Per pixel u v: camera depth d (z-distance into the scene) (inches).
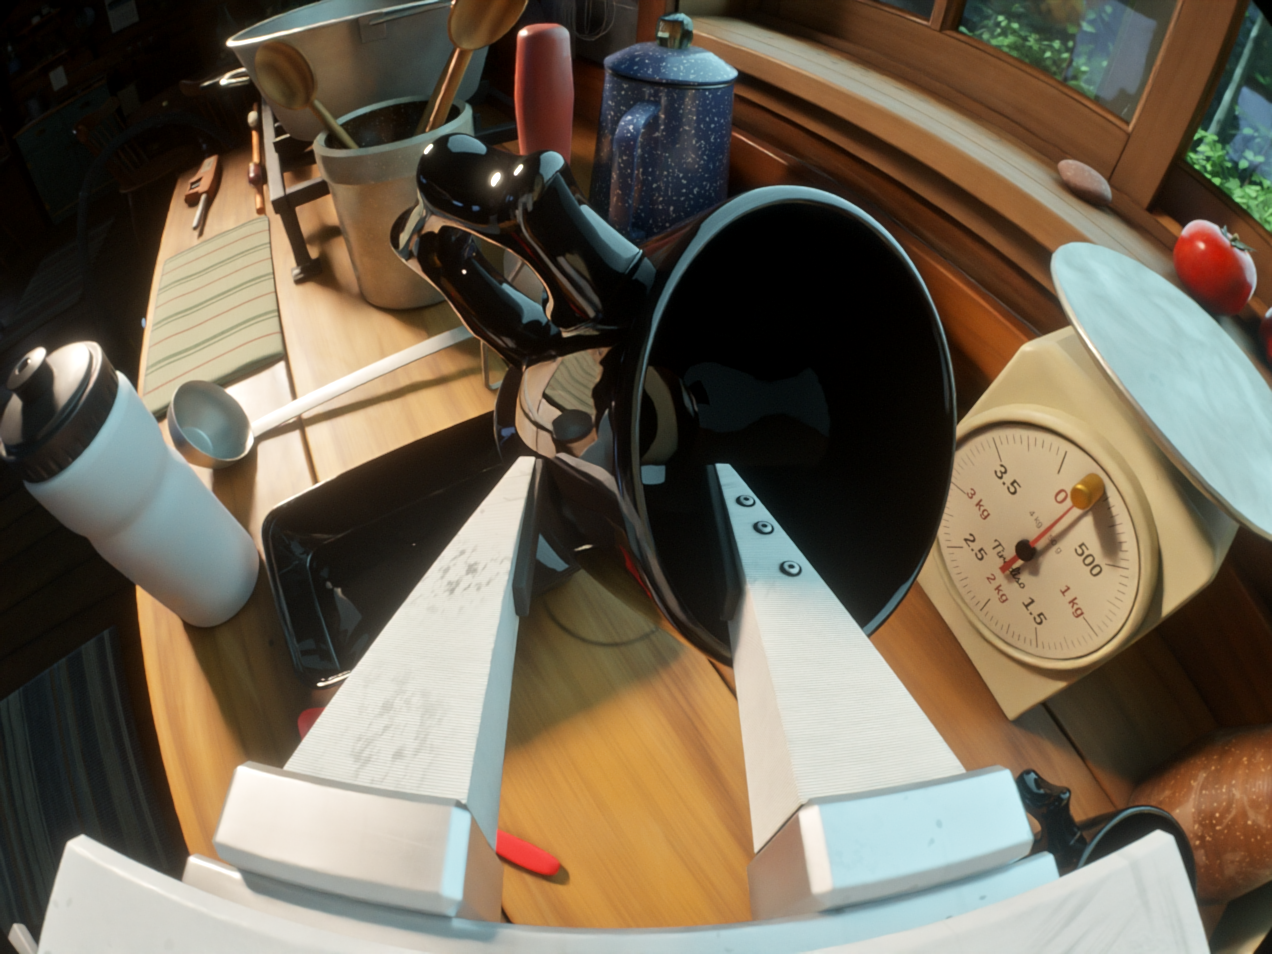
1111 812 5.87
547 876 8.89
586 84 26.72
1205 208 10.59
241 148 28.03
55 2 57.01
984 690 11.30
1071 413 8.00
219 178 25.27
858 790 2.09
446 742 2.21
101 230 90.29
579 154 25.39
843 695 2.53
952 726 10.82
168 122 35.24
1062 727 10.70
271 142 19.55
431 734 2.23
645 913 8.57
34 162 80.27
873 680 2.61
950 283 15.11
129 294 73.86
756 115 19.66
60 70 73.75
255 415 14.75
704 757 10.46
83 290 75.66
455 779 2.06
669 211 17.08
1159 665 11.46
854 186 17.78
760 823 2.53
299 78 12.50
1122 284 7.96
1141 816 5.70
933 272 15.48
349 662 10.92
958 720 10.89
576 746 10.46
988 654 11.15
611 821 9.62
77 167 92.45
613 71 14.21
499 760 2.75
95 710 35.94
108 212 96.97
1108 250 8.54
